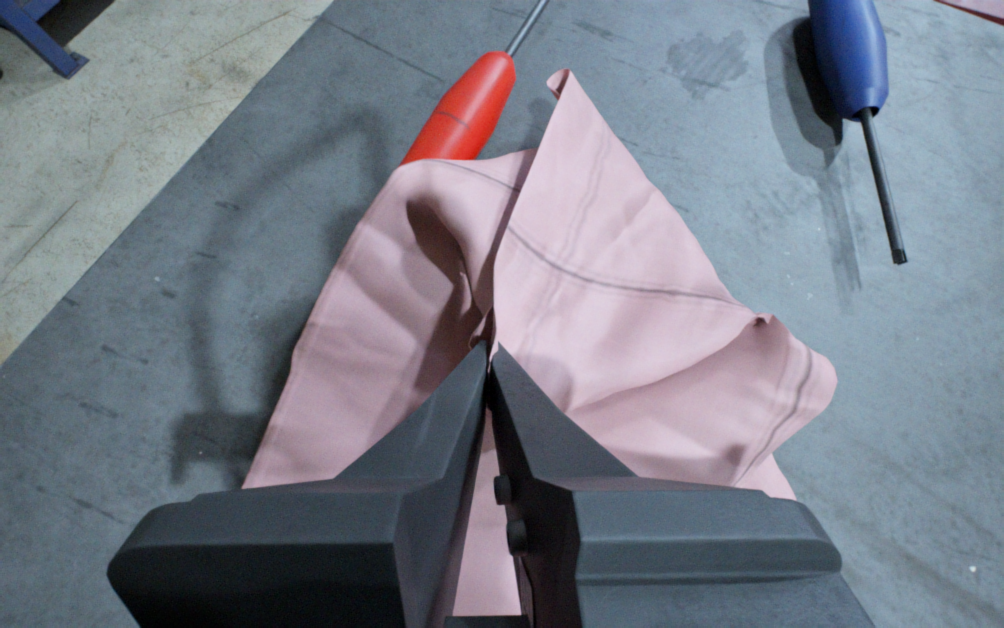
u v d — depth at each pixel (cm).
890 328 18.3
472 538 14.0
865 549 15.9
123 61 135.0
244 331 17.8
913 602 15.4
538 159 15.1
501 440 10.4
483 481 14.5
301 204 19.5
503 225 15.6
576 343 13.8
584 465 7.5
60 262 115.6
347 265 15.4
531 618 8.1
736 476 13.9
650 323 13.9
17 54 135.1
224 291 18.3
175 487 16.1
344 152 20.4
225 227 19.2
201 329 17.8
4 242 117.0
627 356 13.5
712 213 19.7
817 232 19.5
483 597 13.4
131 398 17.0
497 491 9.5
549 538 6.4
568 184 15.6
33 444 16.4
